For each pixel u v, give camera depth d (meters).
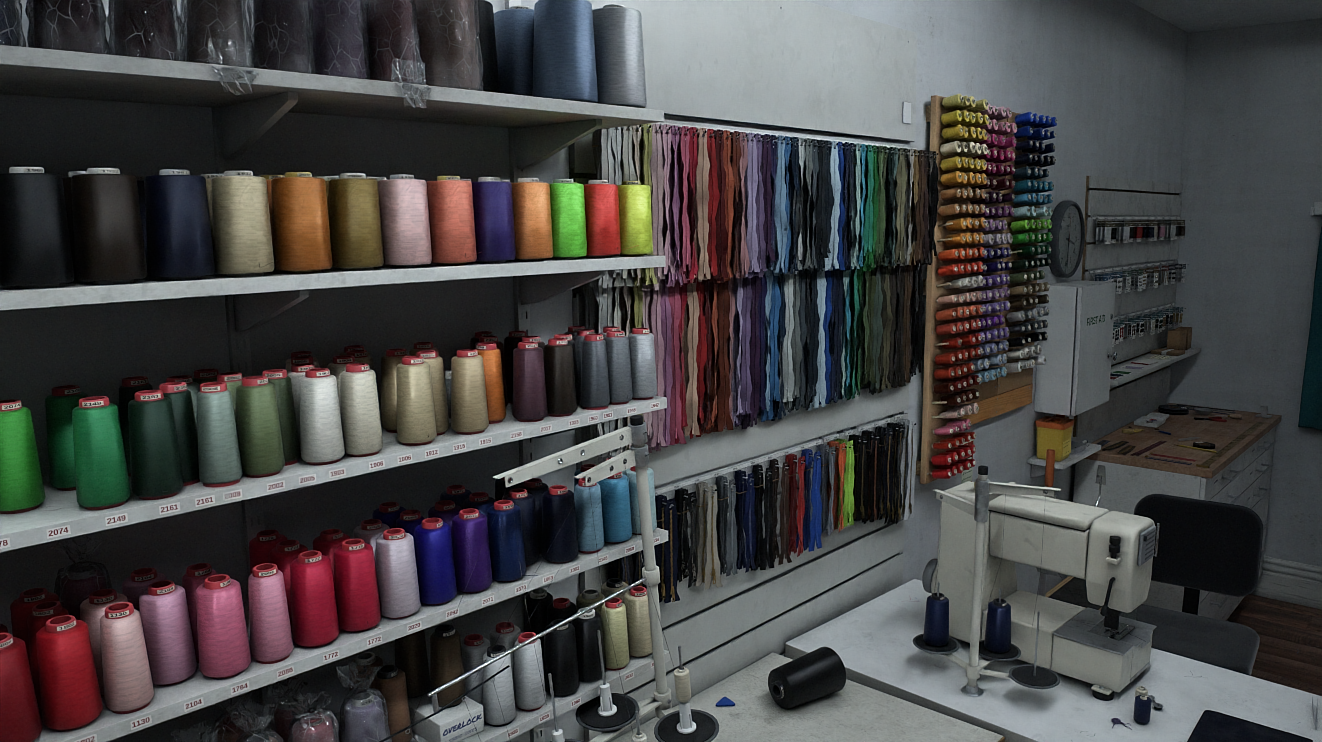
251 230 1.077
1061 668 2.109
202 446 1.074
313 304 1.394
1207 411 4.360
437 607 1.322
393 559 1.266
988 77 2.925
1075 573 2.082
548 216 1.398
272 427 1.122
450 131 1.537
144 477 1.022
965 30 2.787
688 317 1.959
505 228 1.340
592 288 1.746
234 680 1.108
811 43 2.202
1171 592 3.559
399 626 1.263
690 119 1.952
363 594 1.232
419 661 1.430
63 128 1.133
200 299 1.274
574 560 1.504
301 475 1.142
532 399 1.413
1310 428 4.286
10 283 0.921
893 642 2.338
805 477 2.325
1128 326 4.049
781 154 2.047
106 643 1.014
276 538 1.279
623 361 1.541
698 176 1.865
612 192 1.487
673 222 1.834
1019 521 2.161
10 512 0.980
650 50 1.824
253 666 1.144
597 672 1.562
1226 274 4.458
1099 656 2.042
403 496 1.539
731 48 1.997
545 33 1.410
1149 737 1.876
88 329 1.176
